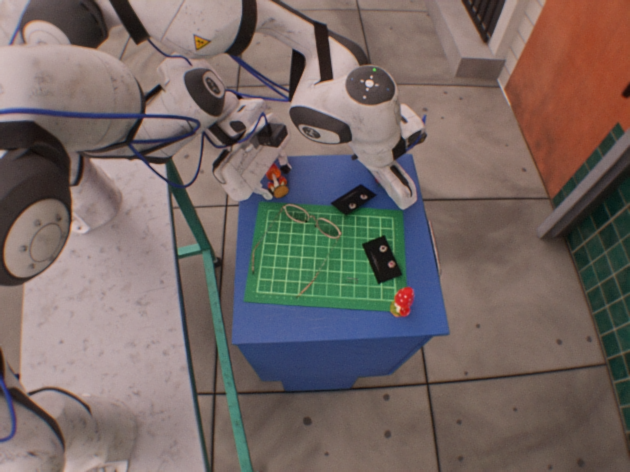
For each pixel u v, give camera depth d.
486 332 1.691
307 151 2.170
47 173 0.279
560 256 1.879
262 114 0.662
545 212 2.006
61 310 0.843
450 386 1.579
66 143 0.340
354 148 0.666
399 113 0.575
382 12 2.884
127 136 0.424
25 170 0.263
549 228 1.832
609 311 1.609
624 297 1.517
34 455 0.386
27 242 0.263
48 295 0.859
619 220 1.538
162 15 0.451
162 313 0.847
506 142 2.241
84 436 0.565
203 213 1.966
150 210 0.975
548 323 1.710
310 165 0.861
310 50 0.617
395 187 0.698
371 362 0.929
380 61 2.574
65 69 0.310
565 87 1.834
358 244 0.766
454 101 2.399
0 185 0.246
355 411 1.531
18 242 0.257
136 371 0.784
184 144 0.639
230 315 1.715
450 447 1.463
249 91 2.405
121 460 0.675
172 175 1.196
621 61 1.430
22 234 0.258
